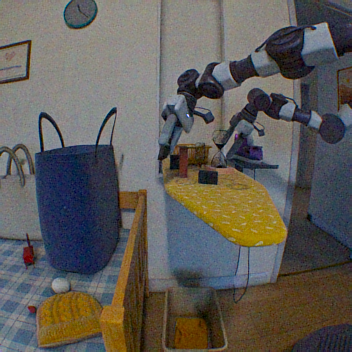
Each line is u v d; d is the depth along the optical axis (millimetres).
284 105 731
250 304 1248
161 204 1296
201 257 1377
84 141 1209
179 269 1390
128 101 1175
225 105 1113
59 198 737
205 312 1160
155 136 1136
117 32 1092
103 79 1145
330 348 596
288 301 1225
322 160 2284
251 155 1012
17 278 727
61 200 739
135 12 1070
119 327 358
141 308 881
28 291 671
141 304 889
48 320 532
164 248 1355
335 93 1958
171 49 1113
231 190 589
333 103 2014
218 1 1056
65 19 1028
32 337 478
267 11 1079
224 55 1064
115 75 1143
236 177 750
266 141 1243
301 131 3979
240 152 1124
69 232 765
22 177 964
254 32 1110
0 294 618
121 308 390
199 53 1122
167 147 570
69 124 1187
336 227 2000
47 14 1040
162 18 1073
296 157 1255
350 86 1701
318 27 344
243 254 1386
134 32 1096
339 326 691
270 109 758
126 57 1125
